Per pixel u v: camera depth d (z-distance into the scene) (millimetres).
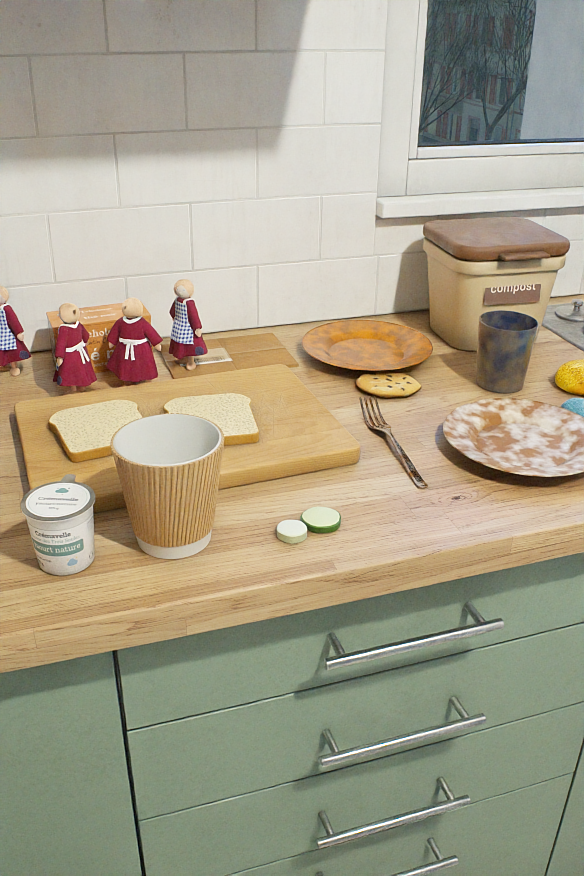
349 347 1227
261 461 901
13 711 775
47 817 855
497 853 1178
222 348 1223
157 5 1047
